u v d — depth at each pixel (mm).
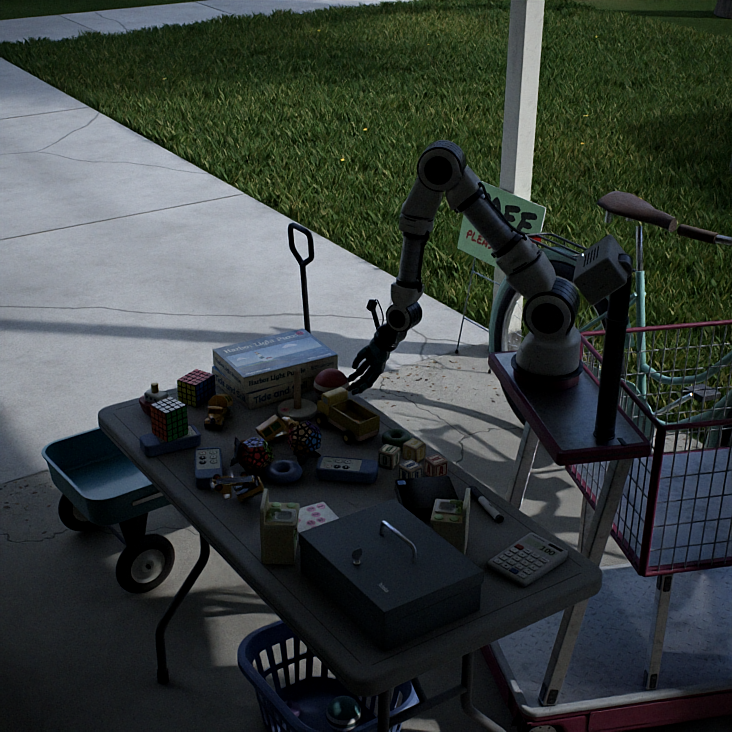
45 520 3909
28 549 3763
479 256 4899
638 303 3925
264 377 3025
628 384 3949
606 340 2576
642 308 3925
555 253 4231
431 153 2740
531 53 4502
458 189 2763
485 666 3295
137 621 3452
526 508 4006
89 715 3107
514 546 2481
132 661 3297
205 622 3451
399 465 2722
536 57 4523
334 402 2932
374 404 4651
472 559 2468
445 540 2365
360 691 2149
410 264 2869
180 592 3143
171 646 3355
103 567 3683
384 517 2436
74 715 3106
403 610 2189
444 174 2745
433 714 3125
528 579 2387
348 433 2863
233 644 3366
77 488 3426
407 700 2850
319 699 3163
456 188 2764
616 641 3159
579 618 2835
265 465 2753
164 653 3182
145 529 3567
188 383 3022
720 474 3209
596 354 2973
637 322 3938
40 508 3972
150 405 2823
